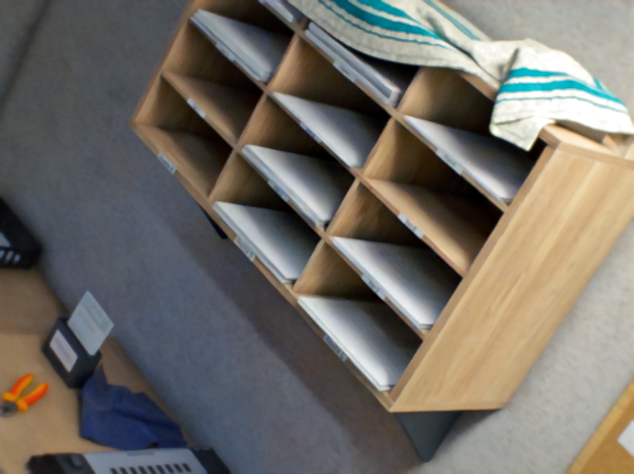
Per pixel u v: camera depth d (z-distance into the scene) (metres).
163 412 2.549
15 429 2.254
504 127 1.693
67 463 2.119
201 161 2.255
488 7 2.111
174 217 2.614
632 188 1.840
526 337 1.923
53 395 2.406
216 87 2.293
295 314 2.356
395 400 1.800
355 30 1.892
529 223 1.723
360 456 2.220
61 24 2.946
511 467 2.006
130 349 2.676
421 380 1.806
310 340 2.324
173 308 2.593
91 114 2.838
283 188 1.979
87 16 2.879
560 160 1.673
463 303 1.746
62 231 2.876
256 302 2.429
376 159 1.878
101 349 2.642
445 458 2.095
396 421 2.172
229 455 2.445
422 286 1.914
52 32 2.968
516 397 2.010
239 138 2.108
